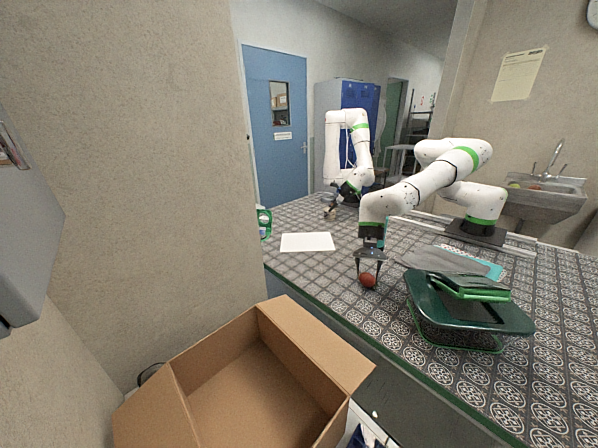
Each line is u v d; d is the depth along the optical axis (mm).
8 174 214
